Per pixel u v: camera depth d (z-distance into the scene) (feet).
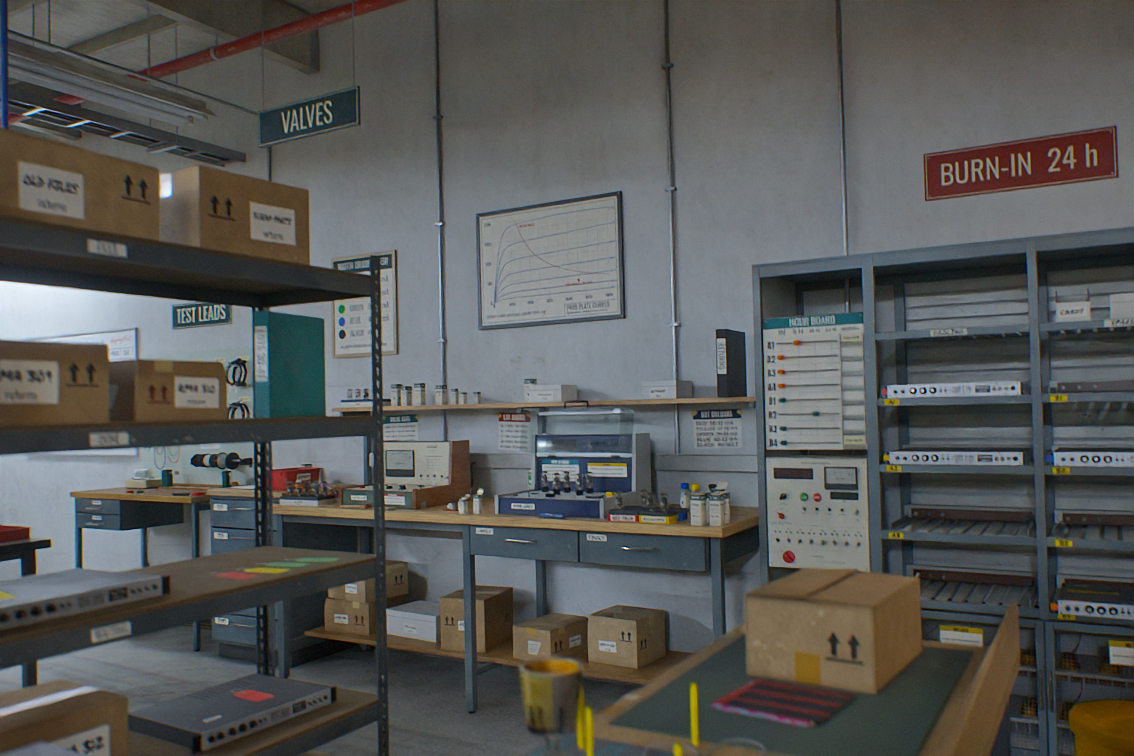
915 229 12.815
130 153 21.648
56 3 17.758
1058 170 11.923
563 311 15.612
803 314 13.493
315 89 18.647
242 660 16.991
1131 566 11.408
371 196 17.858
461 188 16.770
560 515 12.868
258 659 9.869
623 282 15.047
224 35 16.726
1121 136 11.586
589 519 12.749
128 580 7.203
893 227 12.963
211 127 20.221
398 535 17.422
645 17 14.944
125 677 16.042
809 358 11.545
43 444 6.255
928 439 12.698
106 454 21.900
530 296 15.948
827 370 11.387
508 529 13.332
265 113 13.958
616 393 15.132
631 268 15.020
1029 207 12.101
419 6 17.313
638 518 12.353
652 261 14.832
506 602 15.311
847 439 11.284
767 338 11.820
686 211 14.545
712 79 14.351
